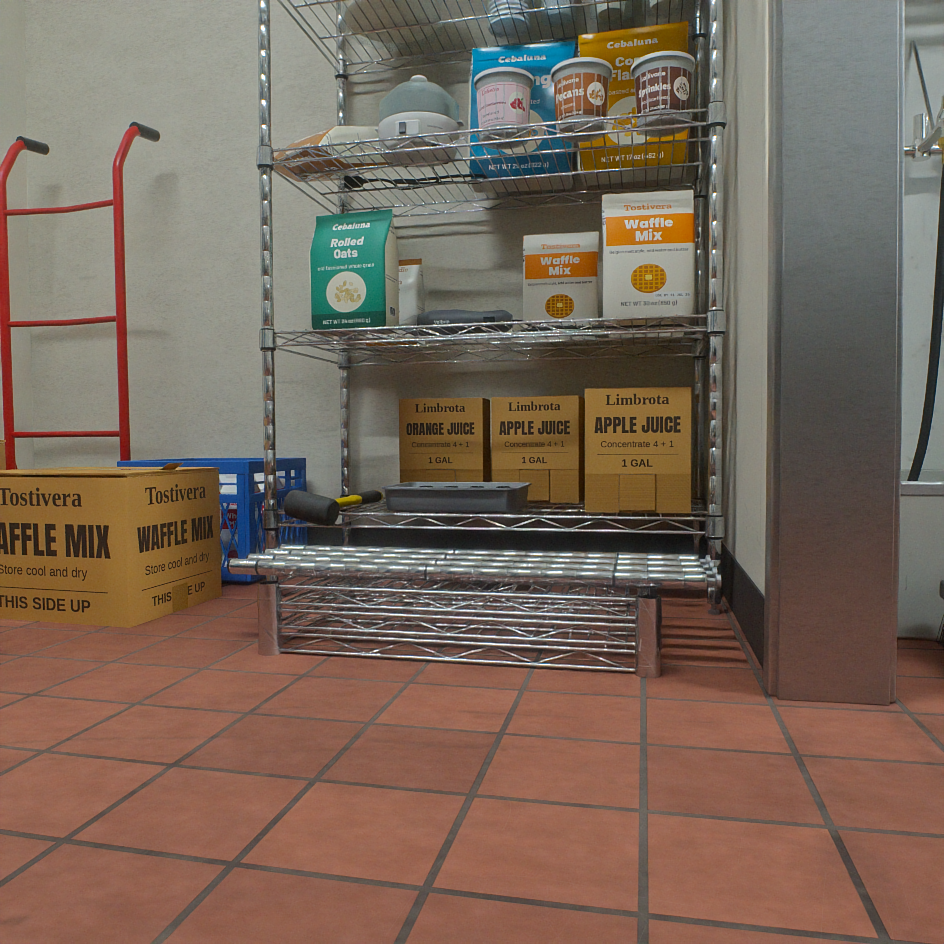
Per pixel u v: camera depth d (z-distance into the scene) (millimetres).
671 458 1477
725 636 1257
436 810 670
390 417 2025
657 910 523
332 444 2064
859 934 492
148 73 2135
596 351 1901
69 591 1370
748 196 1253
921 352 1741
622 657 1141
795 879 557
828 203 909
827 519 925
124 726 871
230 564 1244
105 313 2199
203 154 2109
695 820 648
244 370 2111
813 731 842
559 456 1744
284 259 2070
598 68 1486
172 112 2124
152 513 1399
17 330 2210
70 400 2237
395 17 1759
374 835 628
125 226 2172
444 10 1944
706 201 1828
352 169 1681
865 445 912
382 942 491
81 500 1354
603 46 1736
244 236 2093
